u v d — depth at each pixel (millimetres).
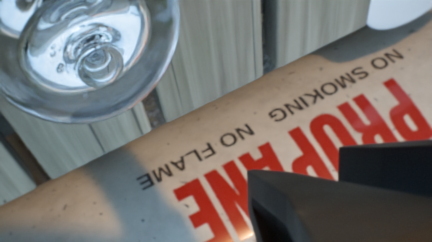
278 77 1623
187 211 1380
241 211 1371
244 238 1350
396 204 85
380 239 70
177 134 1549
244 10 467
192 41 467
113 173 1498
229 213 1369
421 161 131
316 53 1682
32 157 2001
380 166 141
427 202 82
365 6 544
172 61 475
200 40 471
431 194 131
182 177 1430
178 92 513
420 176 132
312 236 77
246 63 527
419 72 1489
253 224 142
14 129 452
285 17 500
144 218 1383
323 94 1504
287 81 1583
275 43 529
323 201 96
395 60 1526
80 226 1398
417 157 132
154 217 1381
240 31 486
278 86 1577
